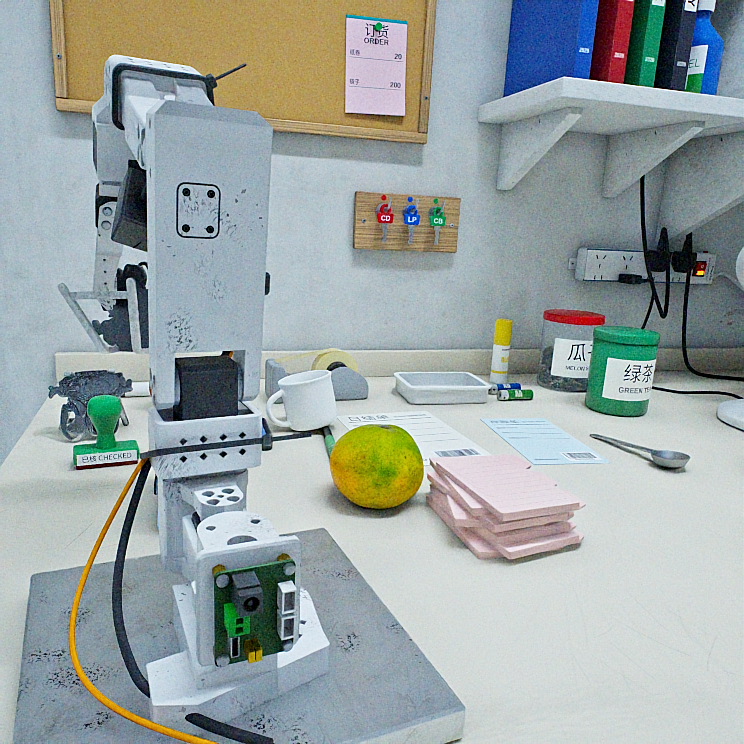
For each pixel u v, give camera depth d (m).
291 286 0.921
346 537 0.479
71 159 0.805
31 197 0.803
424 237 0.945
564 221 1.017
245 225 0.303
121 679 0.298
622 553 0.477
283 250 0.905
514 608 0.401
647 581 0.441
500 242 0.995
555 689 0.332
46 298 0.835
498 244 0.995
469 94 0.926
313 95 0.857
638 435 0.759
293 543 0.271
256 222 0.304
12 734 0.287
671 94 0.771
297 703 0.289
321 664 0.306
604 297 1.072
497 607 0.401
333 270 0.932
